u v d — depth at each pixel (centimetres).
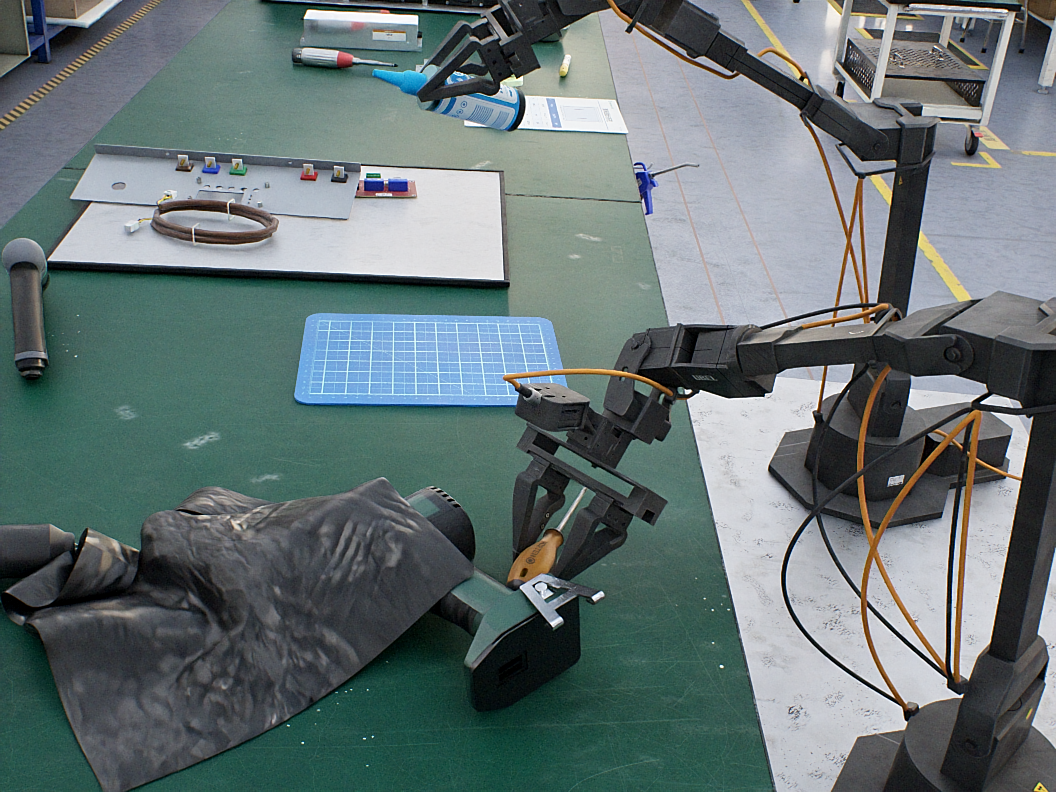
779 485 144.7
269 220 168.7
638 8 116.0
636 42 628.1
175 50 558.8
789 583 128.3
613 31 646.5
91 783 84.6
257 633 93.9
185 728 89.3
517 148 211.6
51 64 526.3
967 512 84.6
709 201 428.0
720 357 100.2
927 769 95.3
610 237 178.4
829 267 382.5
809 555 132.8
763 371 96.9
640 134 491.2
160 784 84.9
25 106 473.3
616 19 672.2
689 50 116.2
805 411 160.6
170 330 144.3
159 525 104.8
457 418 130.7
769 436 154.4
